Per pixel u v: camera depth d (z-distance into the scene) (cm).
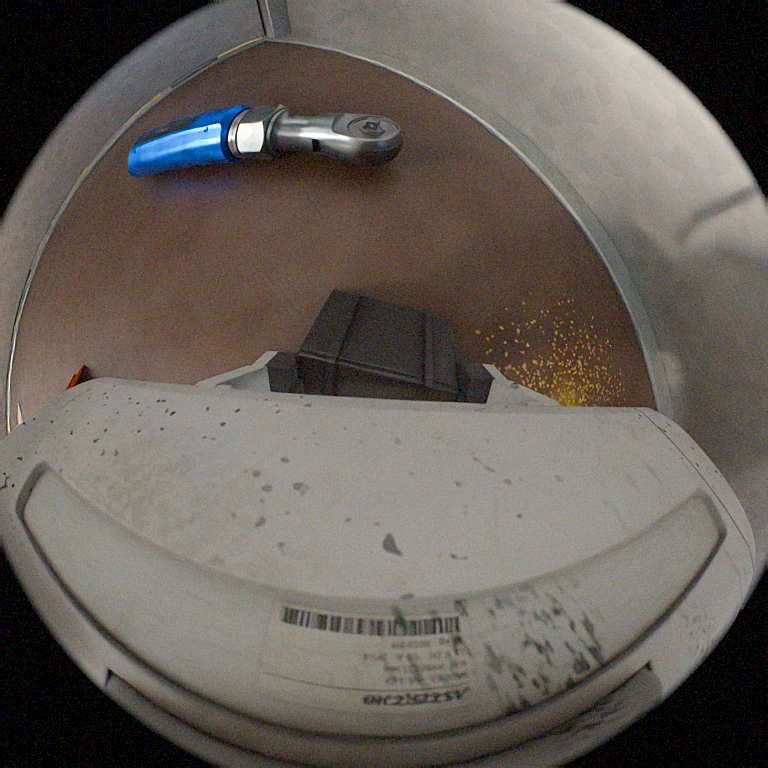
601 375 13.9
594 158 8.8
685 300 9.1
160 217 10.4
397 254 12.2
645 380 14.6
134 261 10.4
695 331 9.3
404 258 12.3
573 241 13.1
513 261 12.8
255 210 11.3
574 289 13.3
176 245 10.8
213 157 8.6
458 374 9.7
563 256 13.1
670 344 12.7
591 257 13.3
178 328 11.4
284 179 11.2
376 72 10.5
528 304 13.0
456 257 12.5
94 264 9.6
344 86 10.6
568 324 13.4
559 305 13.2
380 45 8.7
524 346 13.2
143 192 9.7
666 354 13.6
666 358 13.8
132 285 10.6
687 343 10.6
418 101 11.3
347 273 12.1
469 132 11.8
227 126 7.0
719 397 8.2
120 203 9.4
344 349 9.3
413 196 12.0
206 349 11.6
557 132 9.3
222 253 11.3
